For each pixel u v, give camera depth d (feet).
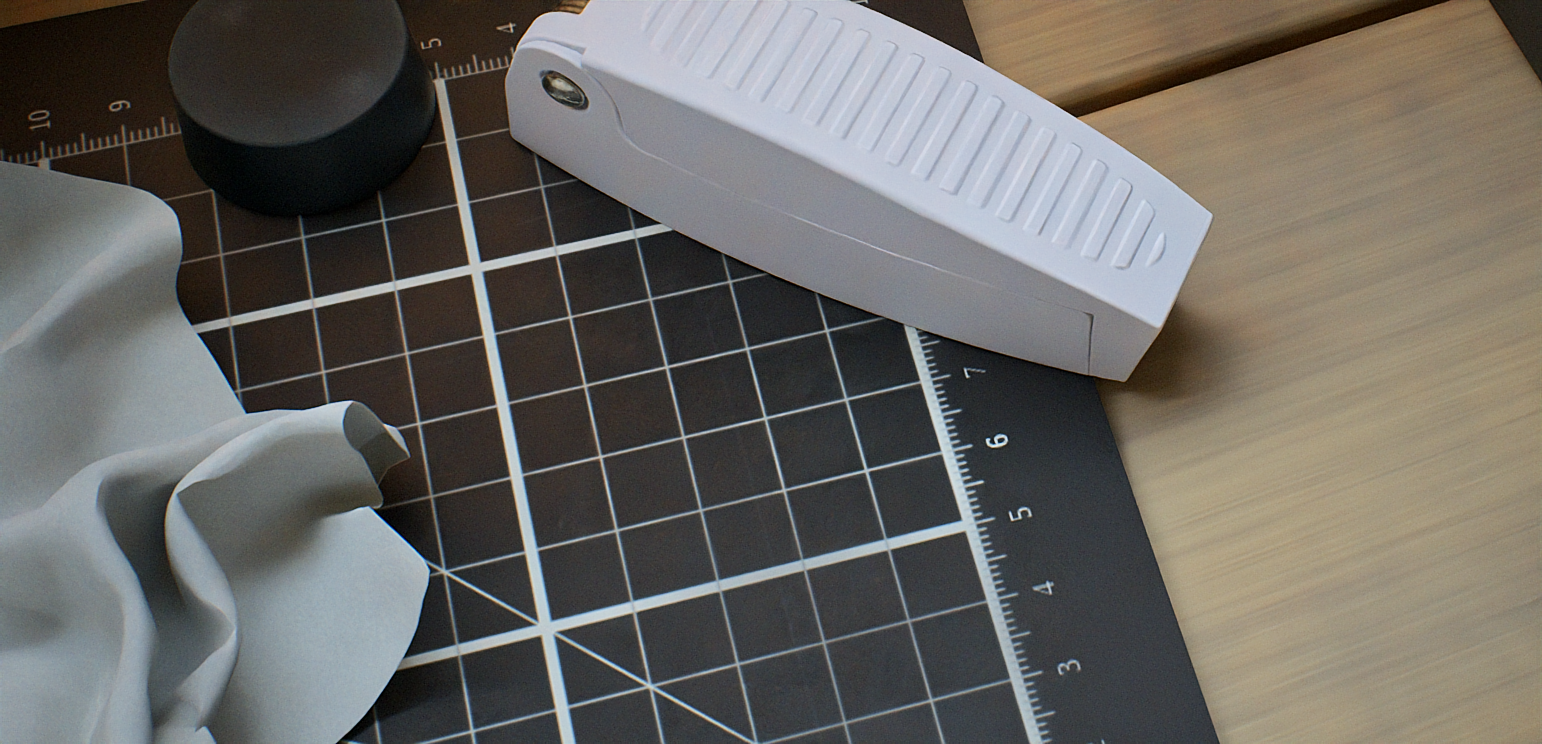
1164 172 1.089
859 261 1.002
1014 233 0.963
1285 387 1.030
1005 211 0.965
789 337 1.023
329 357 1.009
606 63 0.979
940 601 0.960
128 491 0.900
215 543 0.933
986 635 0.953
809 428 1.000
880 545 0.972
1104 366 1.007
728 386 1.009
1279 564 0.985
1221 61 1.134
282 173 1.024
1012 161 0.978
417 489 0.977
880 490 0.986
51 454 0.949
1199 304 1.051
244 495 0.926
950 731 0.931
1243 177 1.089
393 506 0.973
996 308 0.993
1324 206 1.082
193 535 0.903
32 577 0.892
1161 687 0.944
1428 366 1.039
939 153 0.969
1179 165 1.091
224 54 1.035
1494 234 1.077
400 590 0.914
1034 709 0.937
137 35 1.096
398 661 0.918
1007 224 0.964
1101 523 0.982
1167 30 1.133
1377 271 1.064
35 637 0.922
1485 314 1.054
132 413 0.980
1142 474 1.005
